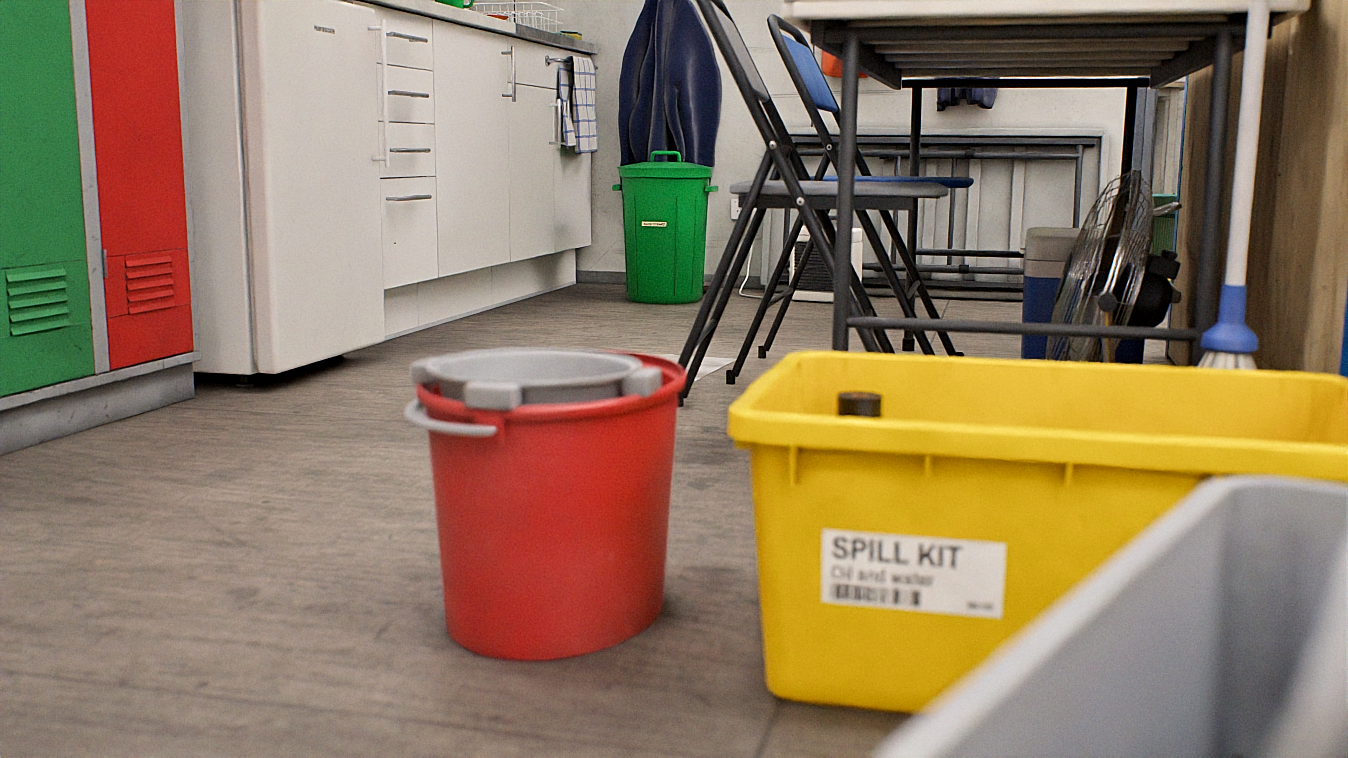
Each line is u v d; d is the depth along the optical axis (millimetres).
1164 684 640
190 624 1406
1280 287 1991
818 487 1160
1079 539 1114
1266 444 1048
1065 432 1086
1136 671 595
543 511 1273
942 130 4592
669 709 1202
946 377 1473
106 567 1594
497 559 1288
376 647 1346
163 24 2489
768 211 4747
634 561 1356
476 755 1108
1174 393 1416
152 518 1806
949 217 4569
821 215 2542
